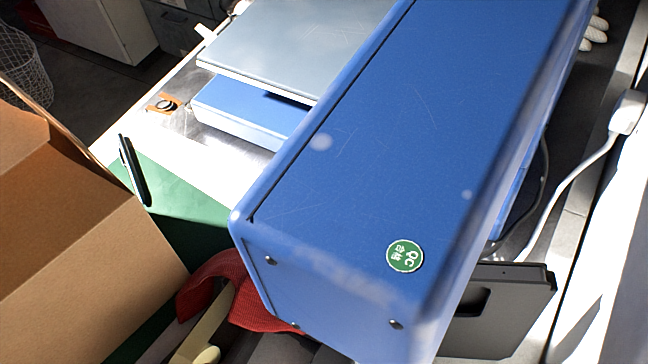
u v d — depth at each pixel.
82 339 0.459
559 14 0.226
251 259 0.190
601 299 0.341
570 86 0.662
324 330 0.212
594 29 0.702
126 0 1.766
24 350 0.411
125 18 1.790
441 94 0.203
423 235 0.165
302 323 0.222
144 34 1.892
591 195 0.560
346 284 0.161
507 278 0.334
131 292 0.479
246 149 0.653
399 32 0.230
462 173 0.179
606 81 0.661
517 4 0.234
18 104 1.936
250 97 0.639
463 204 0.171
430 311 0.152
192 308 0.513
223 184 0.623
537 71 0.207
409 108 0.201
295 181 0.184
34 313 0.399
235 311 0.446
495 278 0.335
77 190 0.409
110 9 1.722
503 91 0.201
